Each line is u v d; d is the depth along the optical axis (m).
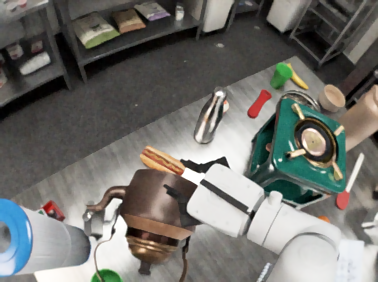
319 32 2.685
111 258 0.583
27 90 1.493
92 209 0.515
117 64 2.036
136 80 1.974
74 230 0.504
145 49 2.178
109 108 1.803
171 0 2.256
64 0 1.138
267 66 2.330
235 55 2.327
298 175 0.511
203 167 0.411
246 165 0.783
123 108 1.821
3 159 1.452
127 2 2.182
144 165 0.730
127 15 1.890
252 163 0.691
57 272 0.532
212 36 2.428
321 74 2.461
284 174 0.525
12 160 1.465
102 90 1.876
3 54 1.614
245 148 0.813
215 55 2.276
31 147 1.542
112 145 0.745
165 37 2.307
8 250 0.248
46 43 1.727
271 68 1.044
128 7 2.097
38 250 0.287
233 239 0.659
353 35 2.266
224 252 0.637
